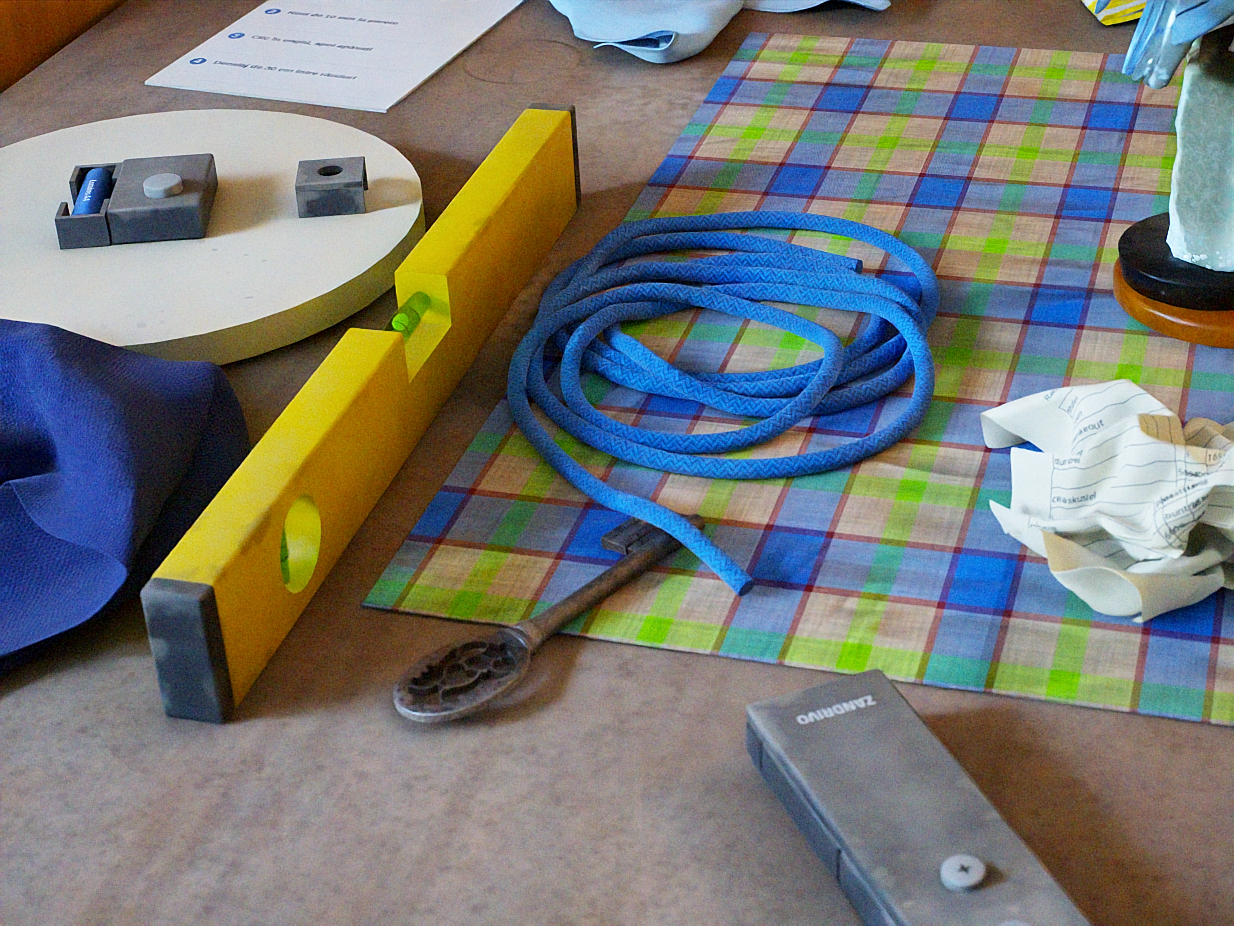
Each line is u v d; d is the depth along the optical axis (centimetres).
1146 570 71.7
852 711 65.5
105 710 71.0
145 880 63.9
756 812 65.1
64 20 132.3
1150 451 73.0
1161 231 91.8
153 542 77.4
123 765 68.5
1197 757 66.2
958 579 74.6
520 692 70.7
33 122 114.5
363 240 95.6
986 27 119.2
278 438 75.4
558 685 70.9
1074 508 74.9
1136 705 68.3
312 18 125.4
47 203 100.7
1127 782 65.4
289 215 98.2
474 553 77.5
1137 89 110.4
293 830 65.5
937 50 116.3
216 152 104.7
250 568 70.5
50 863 64.8
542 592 75.2
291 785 67.3
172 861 64.6
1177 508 70.7
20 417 83.8
